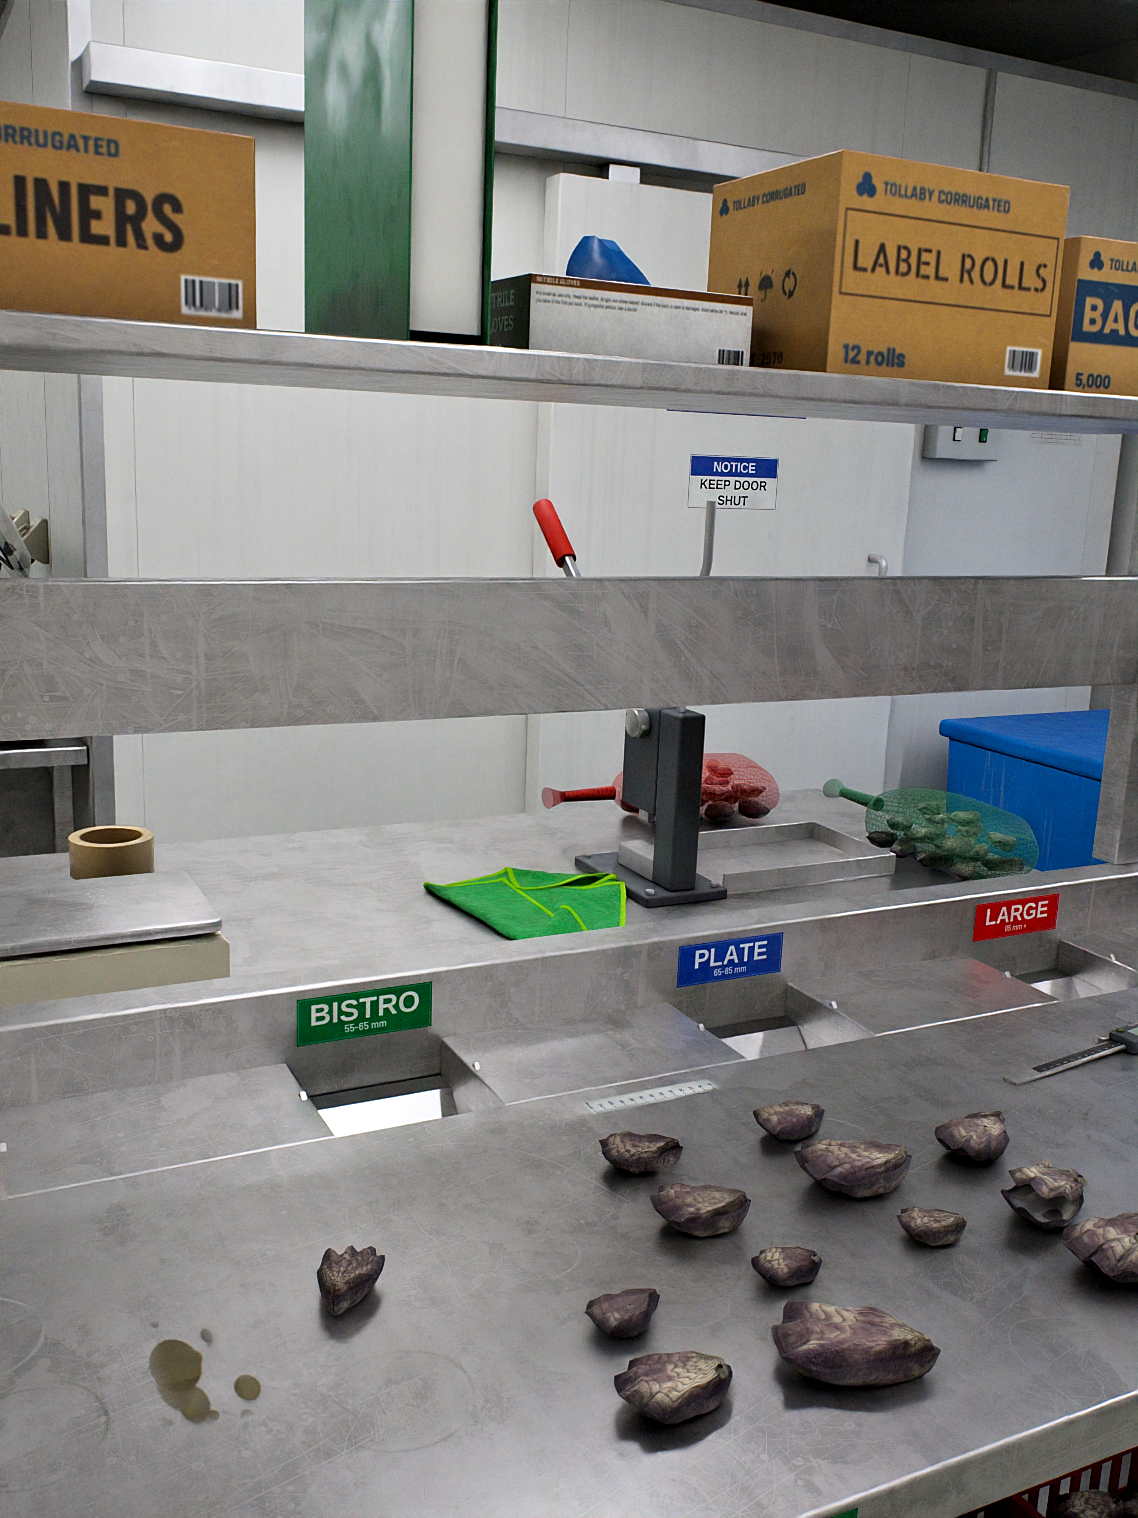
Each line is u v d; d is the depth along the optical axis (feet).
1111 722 5.712
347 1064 4.221
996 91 11.832
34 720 3.734
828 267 4.219
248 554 9.818
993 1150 3.655
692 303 4.258
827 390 4.020
